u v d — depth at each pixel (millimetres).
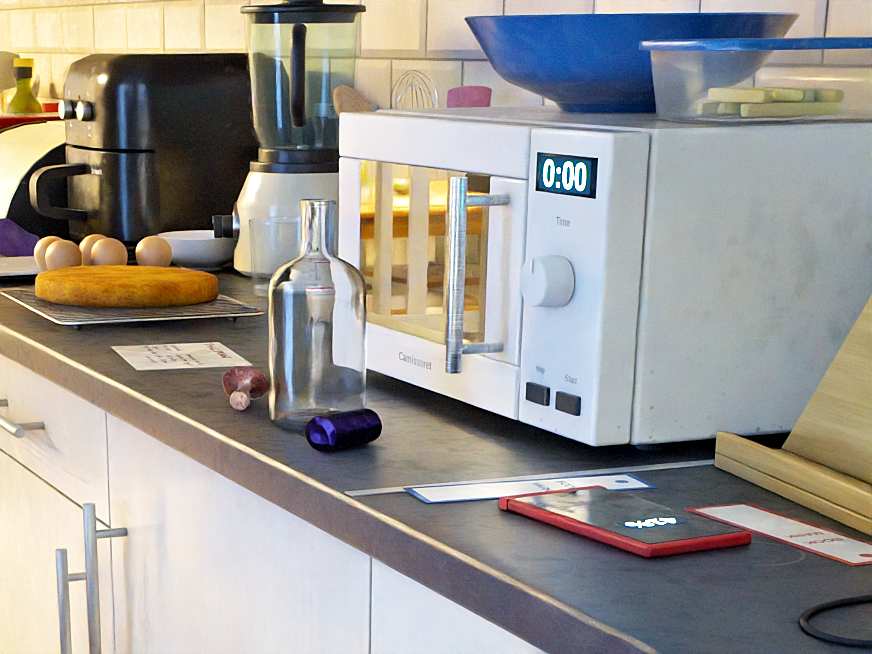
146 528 1821
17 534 2288
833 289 1430
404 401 1668
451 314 1489
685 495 1321
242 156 2731
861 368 1357
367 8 2616
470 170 1520
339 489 1349
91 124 2728
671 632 1021
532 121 1488
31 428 2100
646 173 1349
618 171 1341
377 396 1692
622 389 1403
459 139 1528
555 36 1538
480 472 1396
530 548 1190
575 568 1144
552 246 1422
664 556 1168
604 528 1200
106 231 2751
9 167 3048
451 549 1195
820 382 1397
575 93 1592
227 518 1612
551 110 1671
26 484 2213
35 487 2178
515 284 1480
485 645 1212
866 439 1320
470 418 1591
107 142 2701
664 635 1016
